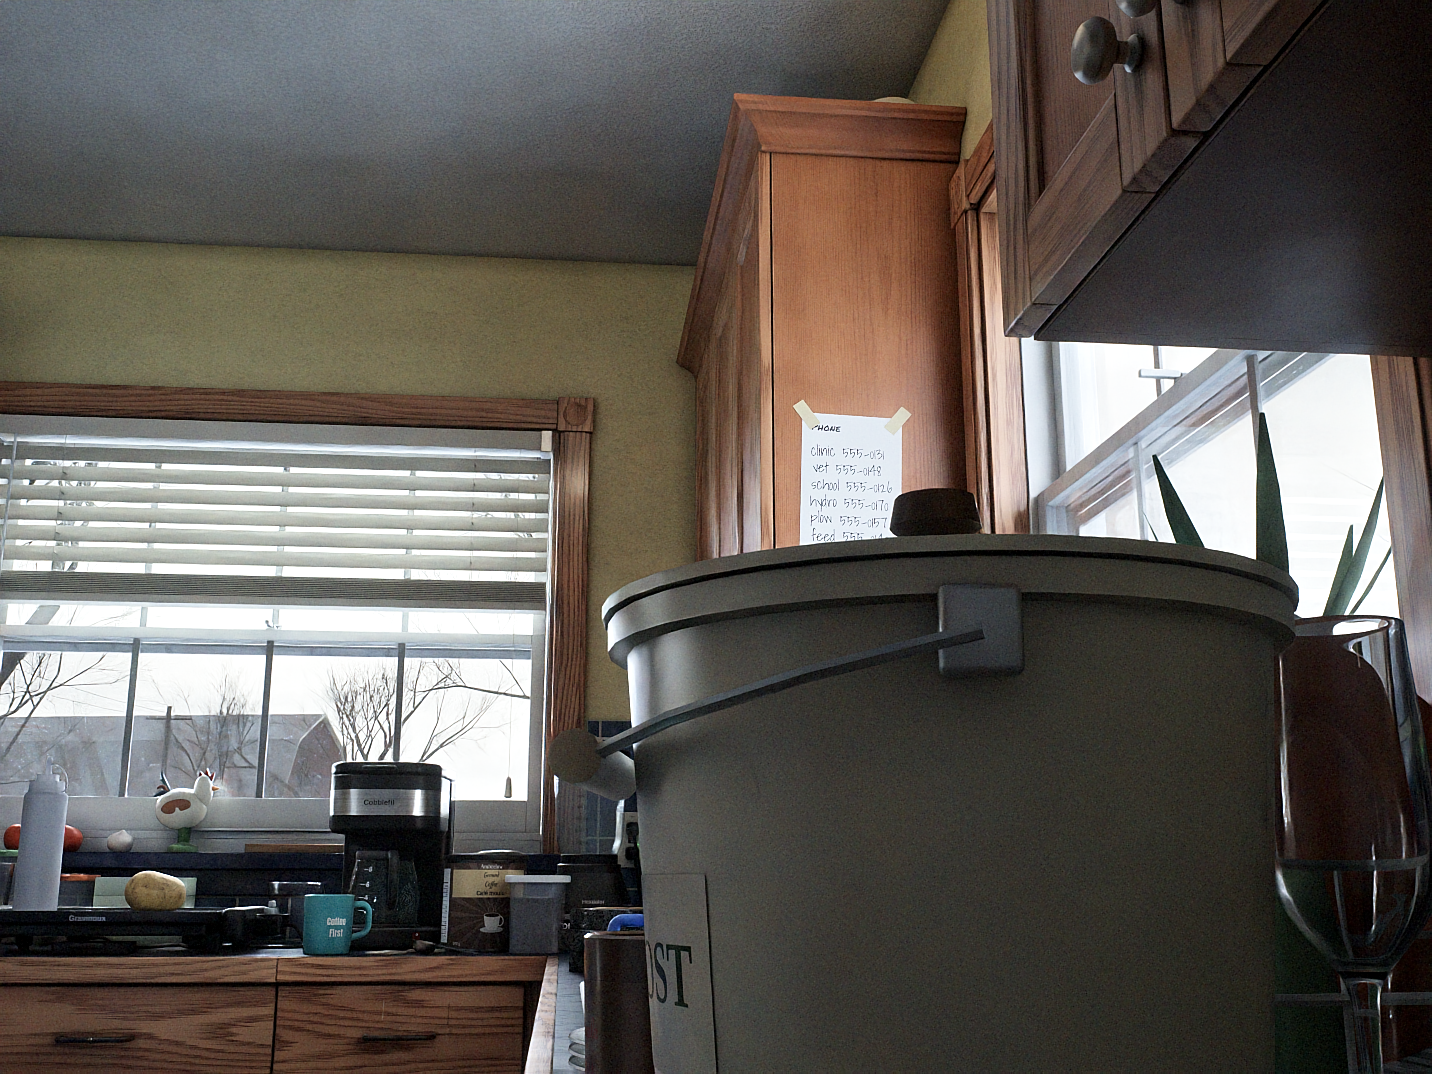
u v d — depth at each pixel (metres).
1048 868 0.340
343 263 3.210
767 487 2.063
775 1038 0.352
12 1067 2.209
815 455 2.081
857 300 2.147
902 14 2.337
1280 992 0.579
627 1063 0.635
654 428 3.198
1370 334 0.898
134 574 2.948
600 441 3.177
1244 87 0.618
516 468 3.109
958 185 2.134
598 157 2.803
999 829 0.341
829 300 2.142
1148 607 0.358
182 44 2.419
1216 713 0.366
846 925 0.346
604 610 0.432
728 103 2.607
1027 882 0.340
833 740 0.354
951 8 2.289
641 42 2.416
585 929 1.919
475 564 3.051
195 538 2.998
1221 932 0.357
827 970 0.347
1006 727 0.345
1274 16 0.566
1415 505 0.961
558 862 2.909
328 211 3.028
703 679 0.381
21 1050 2.216
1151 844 0.348
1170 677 0.358
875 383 2.118
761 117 2.166
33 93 2.568
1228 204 0.725
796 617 0.363
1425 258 0.787
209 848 2.932
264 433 3.044
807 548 0.356
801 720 0.359
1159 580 0.353
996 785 0.343
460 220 3.070
